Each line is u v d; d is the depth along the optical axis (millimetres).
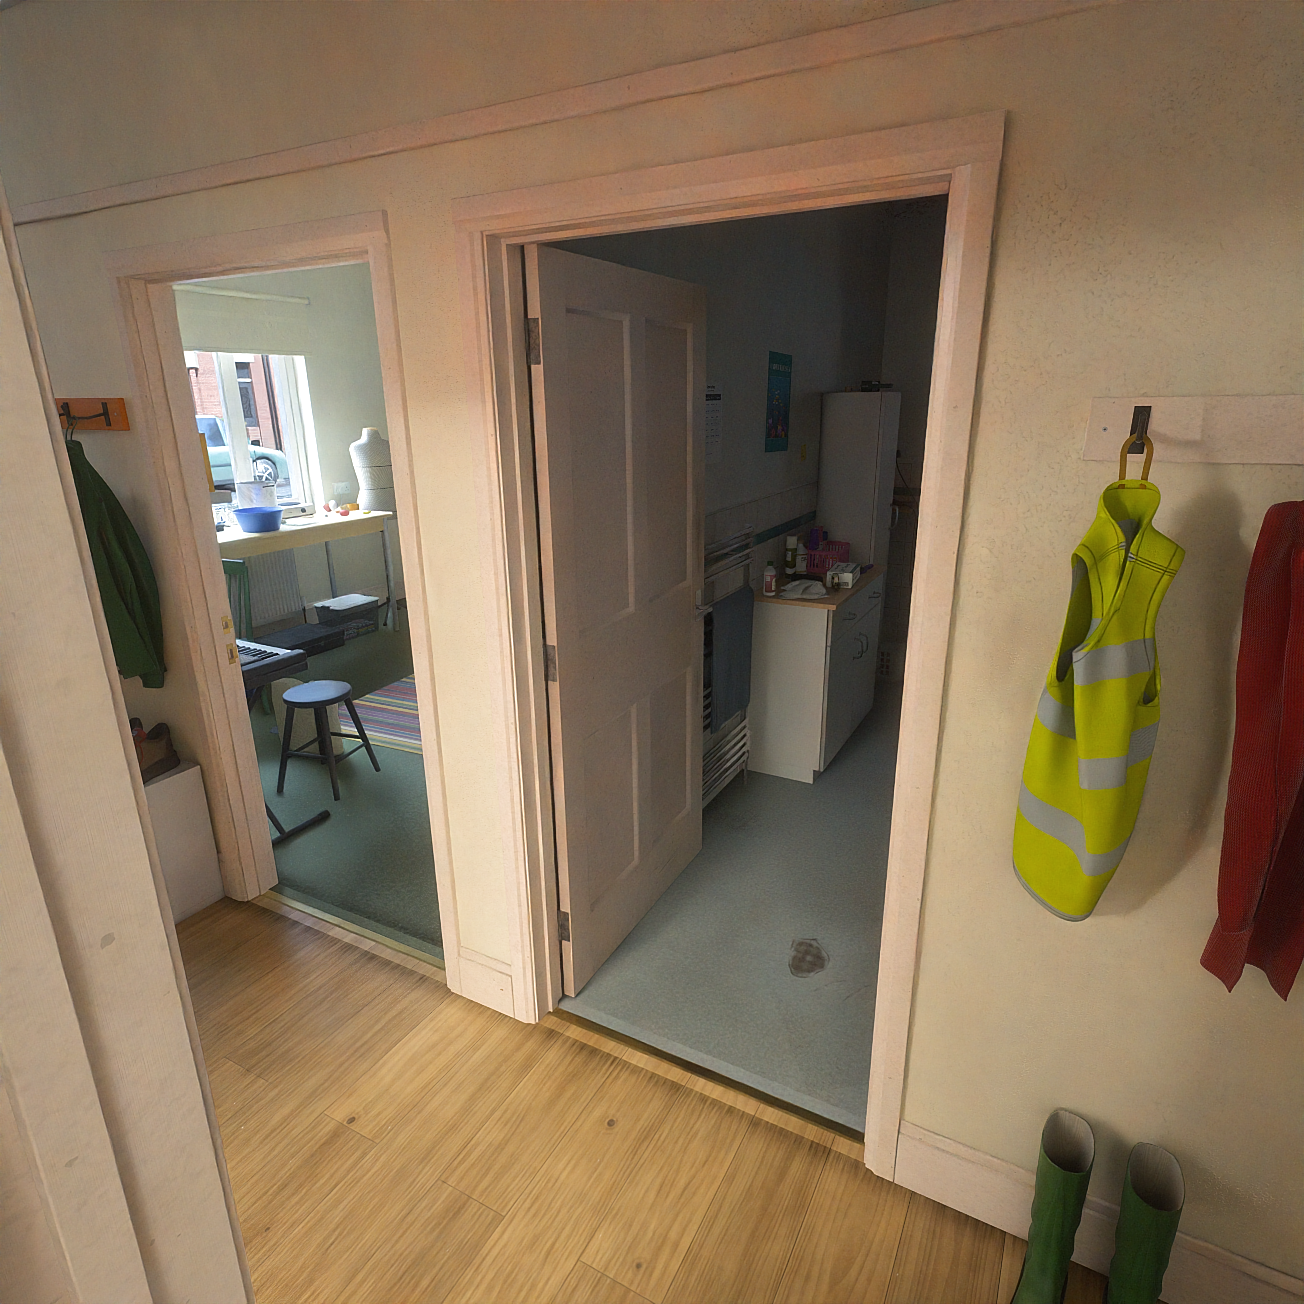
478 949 2371
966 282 1294
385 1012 2382
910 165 1293
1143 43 1130
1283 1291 1499
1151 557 1153
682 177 1463
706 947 2637
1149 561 1155
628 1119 2021
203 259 2116
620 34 1463
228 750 2765
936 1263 1685
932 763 1538
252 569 5830
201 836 2832
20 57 2253
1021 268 1268
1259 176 1111
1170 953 1443
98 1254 418
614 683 2379
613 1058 2205
